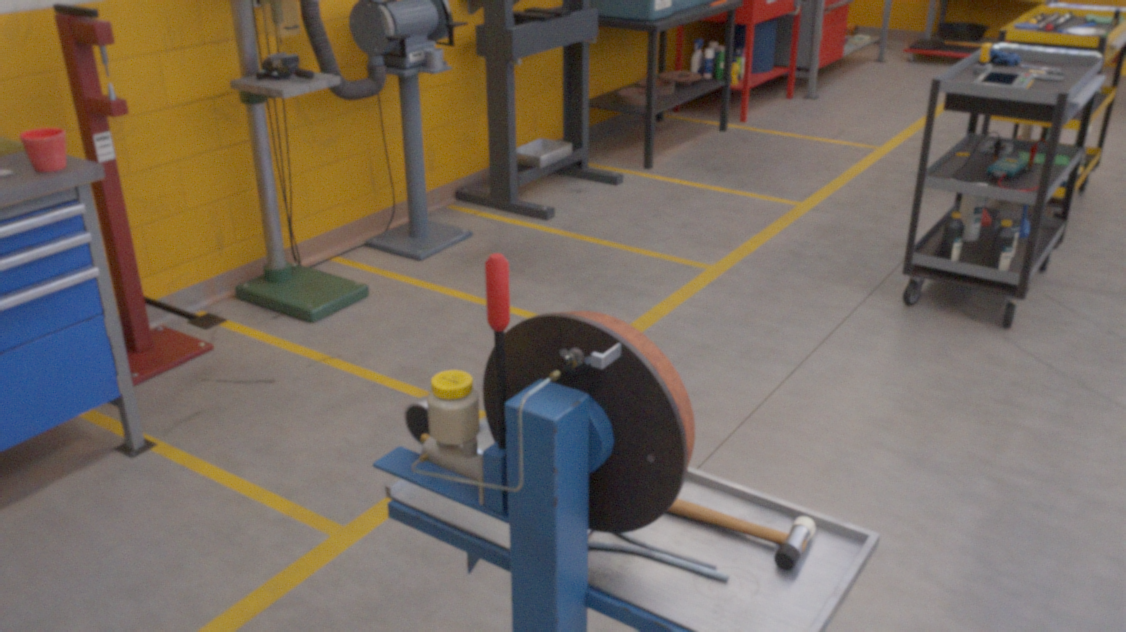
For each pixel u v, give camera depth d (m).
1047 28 4.722
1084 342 3.789
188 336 3.819
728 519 1.547
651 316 4.012
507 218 5.049
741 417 3.315
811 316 4.005
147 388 3.514
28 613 2.508
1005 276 3.818
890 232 4.838
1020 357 3.684
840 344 3.784
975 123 4.368
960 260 4.011
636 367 1.300
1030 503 2.888
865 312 4.035
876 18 9.260
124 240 3.539
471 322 3.973
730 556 1.503
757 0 6.401
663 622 1.389
